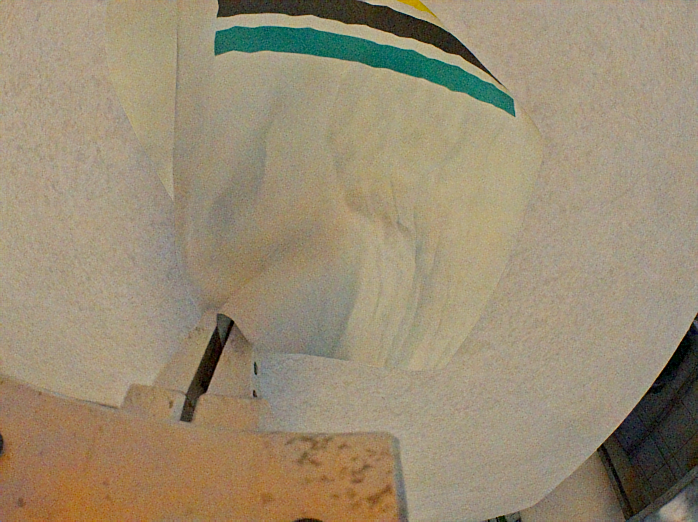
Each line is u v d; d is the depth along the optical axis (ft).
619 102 0.500
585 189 0.600
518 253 0.667
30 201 0.517
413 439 0.990
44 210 0.533
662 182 0.595
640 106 0.500
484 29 0.446
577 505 2.590
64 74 0.408
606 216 0.636
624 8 0.386
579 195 0.607
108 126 0.477
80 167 0.504
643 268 0.729
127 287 0.643
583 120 0.525
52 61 0.387
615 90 0.488
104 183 0.528
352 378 0.811
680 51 0.409
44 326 0.686
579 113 0.518
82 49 0.393
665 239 0.686
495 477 1.288
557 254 0.676
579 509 2.529
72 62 0.400
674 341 0.970
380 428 0.938
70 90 0.427
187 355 0.258
